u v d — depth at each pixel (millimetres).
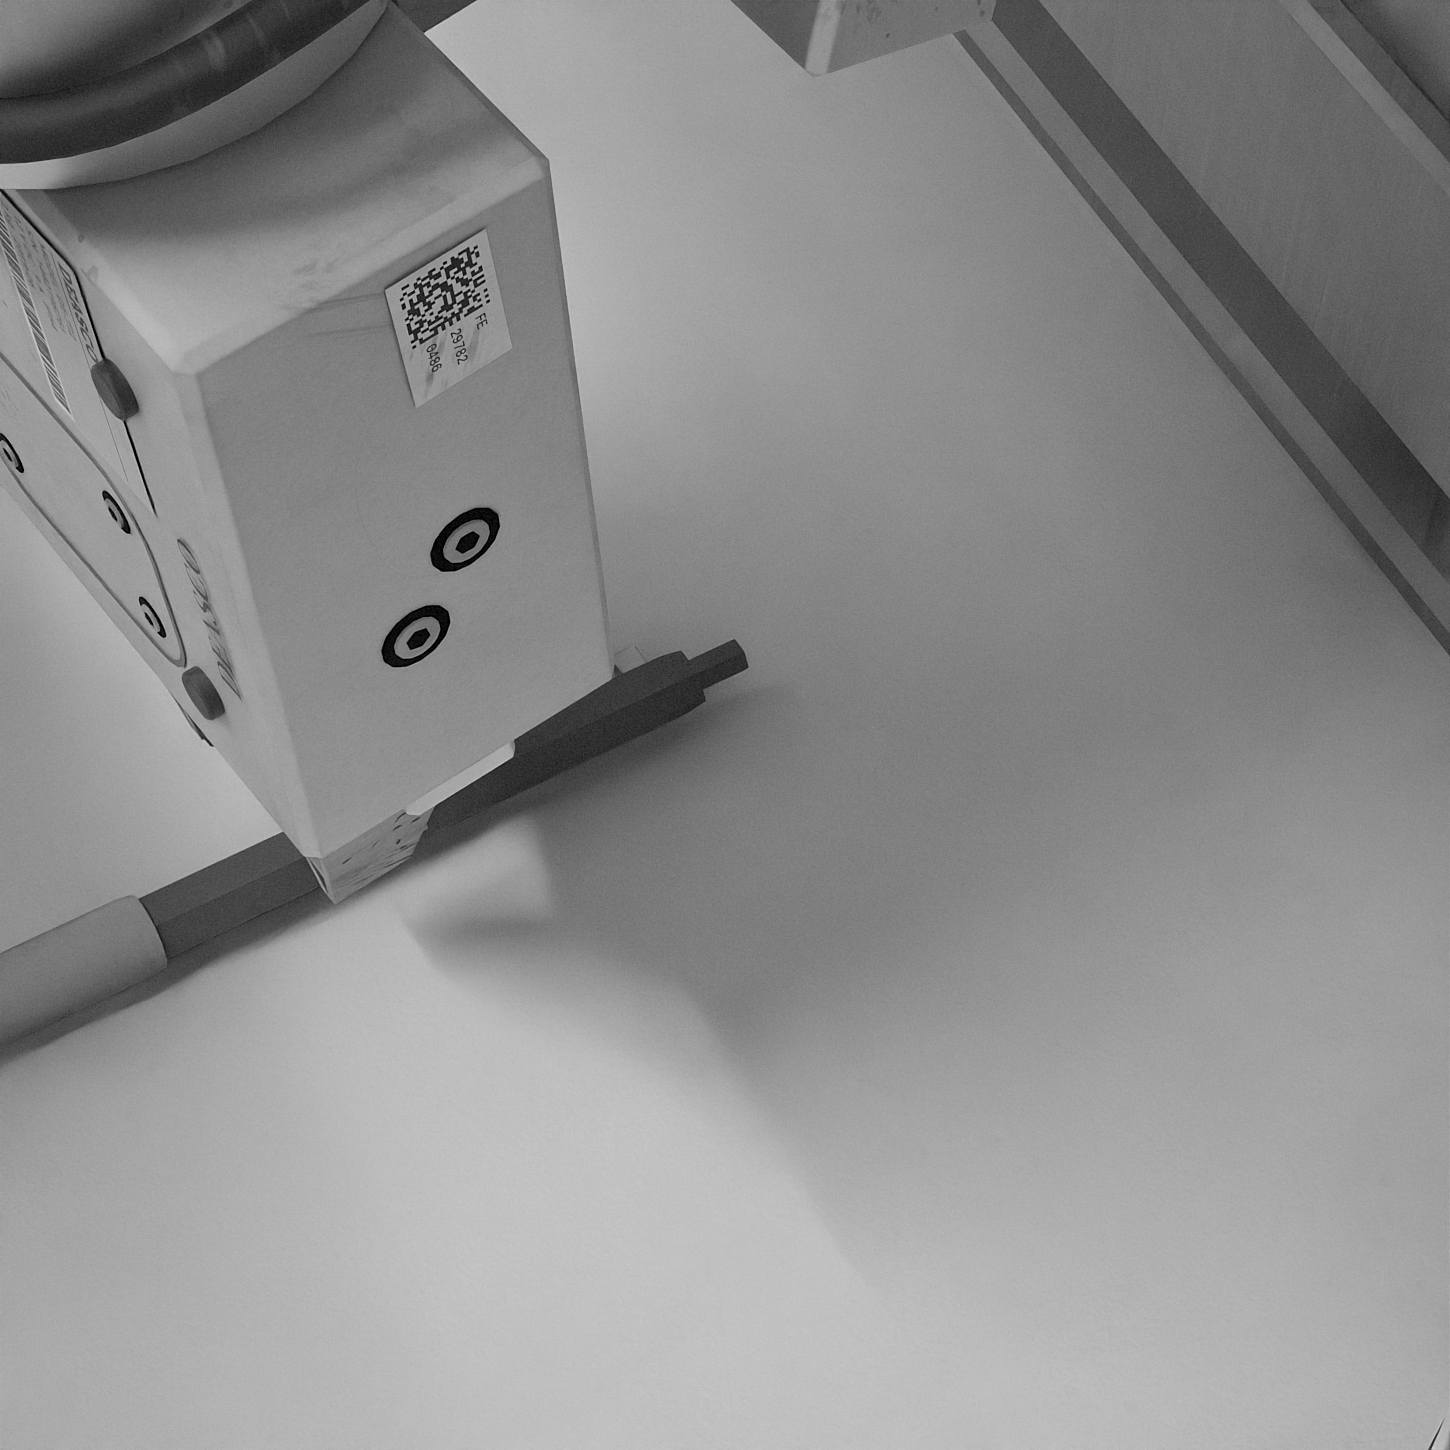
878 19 378
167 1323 466
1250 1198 481
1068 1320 470
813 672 528
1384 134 495
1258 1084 491
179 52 325
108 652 527
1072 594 538
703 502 546
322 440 356
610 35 602
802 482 549
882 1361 466
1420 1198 482
